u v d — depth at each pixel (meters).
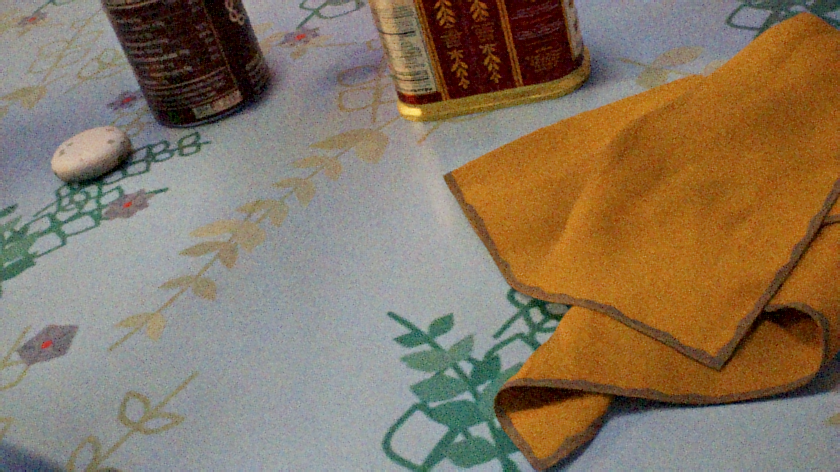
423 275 0.438
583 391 0.352
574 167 0.449
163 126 0.625
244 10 0.612
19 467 0.409
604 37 0.564
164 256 0.506
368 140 0.543
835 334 0.332
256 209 0.518
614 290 0.377
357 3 0.697
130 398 0.425
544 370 0.355
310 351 0.418
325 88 0.607
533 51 0.512
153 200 0.555
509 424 0.355
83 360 0.455
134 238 0.528
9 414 0.439
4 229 0.574
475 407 0.368
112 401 0.427
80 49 0.772
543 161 0.472
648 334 0.360
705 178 0.405
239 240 0.499
